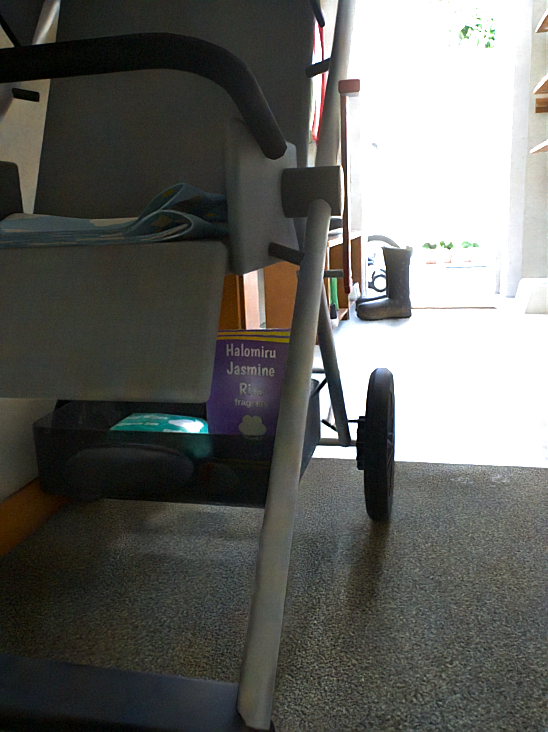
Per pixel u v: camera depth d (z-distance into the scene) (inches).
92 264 23.66
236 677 31.61
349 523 46.79
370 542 43.98
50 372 22.55
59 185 37.59
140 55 19.27
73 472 36.52
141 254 23.35
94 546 44.97
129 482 35.85
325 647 33.53
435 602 36.98
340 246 132.77
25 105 46.57
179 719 17.95
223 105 36.19
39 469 37.04
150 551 43.98
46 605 38.23
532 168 151.42
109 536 46.31
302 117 35.04
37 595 39.30
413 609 36.42
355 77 154.77
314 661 32.52
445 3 421.03
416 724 28.27
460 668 31.60
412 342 109.71
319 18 33.78
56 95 38.85
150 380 21.63
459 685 30.48
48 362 22.70
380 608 36.63
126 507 50.89
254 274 61.53
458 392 78.87
